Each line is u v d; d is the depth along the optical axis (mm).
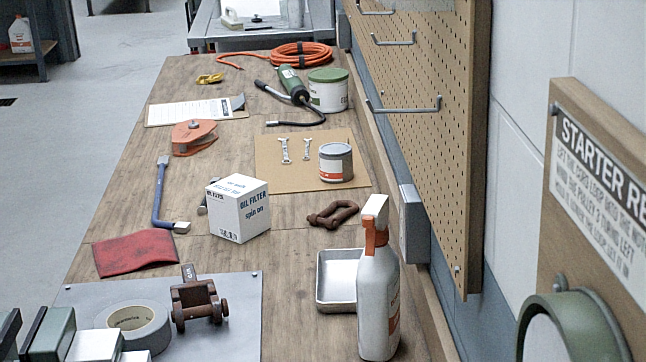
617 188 510
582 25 612
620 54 546
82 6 9081
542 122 726
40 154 4847
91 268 1668
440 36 1033
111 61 6782
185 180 2067
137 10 8718
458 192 986
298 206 1892
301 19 3576
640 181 475
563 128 603
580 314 536
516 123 809
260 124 2432
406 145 1408
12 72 6614
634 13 520
